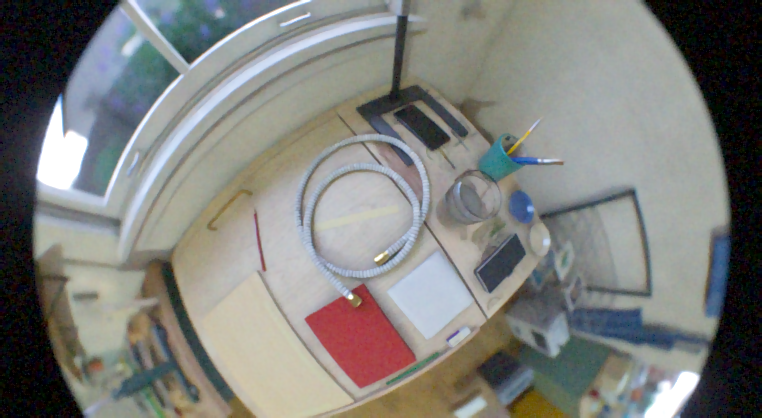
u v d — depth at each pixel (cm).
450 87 56.7
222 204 33.8
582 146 33.5
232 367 27.3
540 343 69.5
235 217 33.4
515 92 45.5
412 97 37.2
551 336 60.2
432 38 29.3
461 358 102.5
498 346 103.4
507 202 34.8
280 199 34.1
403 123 36.0
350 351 28.5
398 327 31.1
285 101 29.1
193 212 32.5
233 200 30.6
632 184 19.0
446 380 99.9
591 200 39.6
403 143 33.2
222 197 34.0
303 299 31.5
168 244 30.1
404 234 33.4
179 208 27.3
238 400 89.5
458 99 69.3
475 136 37.0
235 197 30.5
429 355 30.2
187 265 31.3
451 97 64.9
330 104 38.2
